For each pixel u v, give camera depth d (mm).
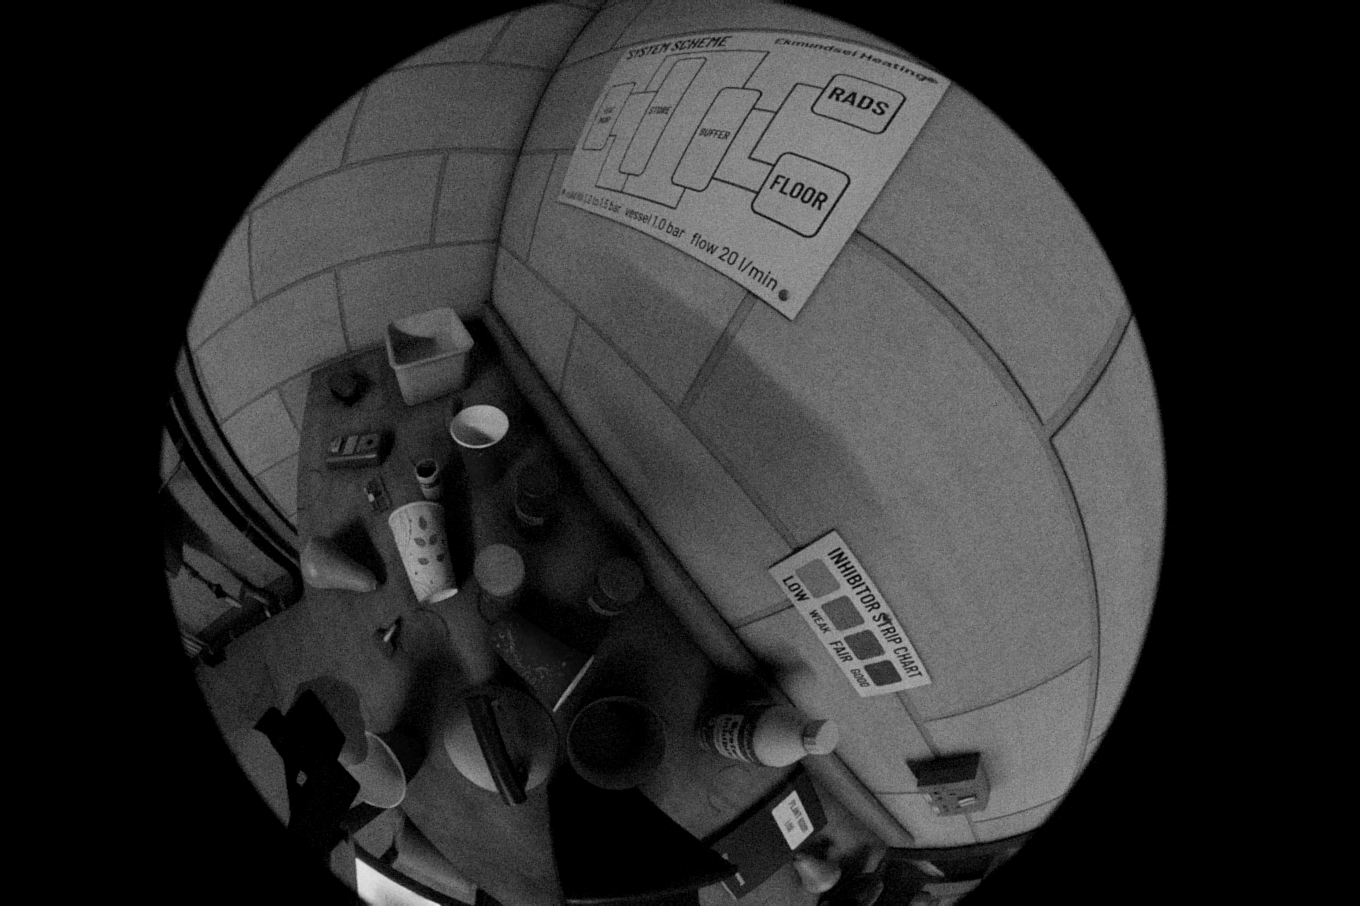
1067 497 70
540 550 394
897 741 213
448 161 228
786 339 197
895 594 196
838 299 157
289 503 438
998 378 97
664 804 248
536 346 480
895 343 142
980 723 127
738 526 301
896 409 159
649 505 400
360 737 69
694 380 275
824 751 177
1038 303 51
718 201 172
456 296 517
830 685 274
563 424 450
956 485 141
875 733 237
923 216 84
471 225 395
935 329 118
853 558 215
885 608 203
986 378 104
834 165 100
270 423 281
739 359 232
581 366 399
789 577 271
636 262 261
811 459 220
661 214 211
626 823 151
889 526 188
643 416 344
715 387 260
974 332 99
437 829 121
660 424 329
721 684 379
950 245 82
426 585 257
